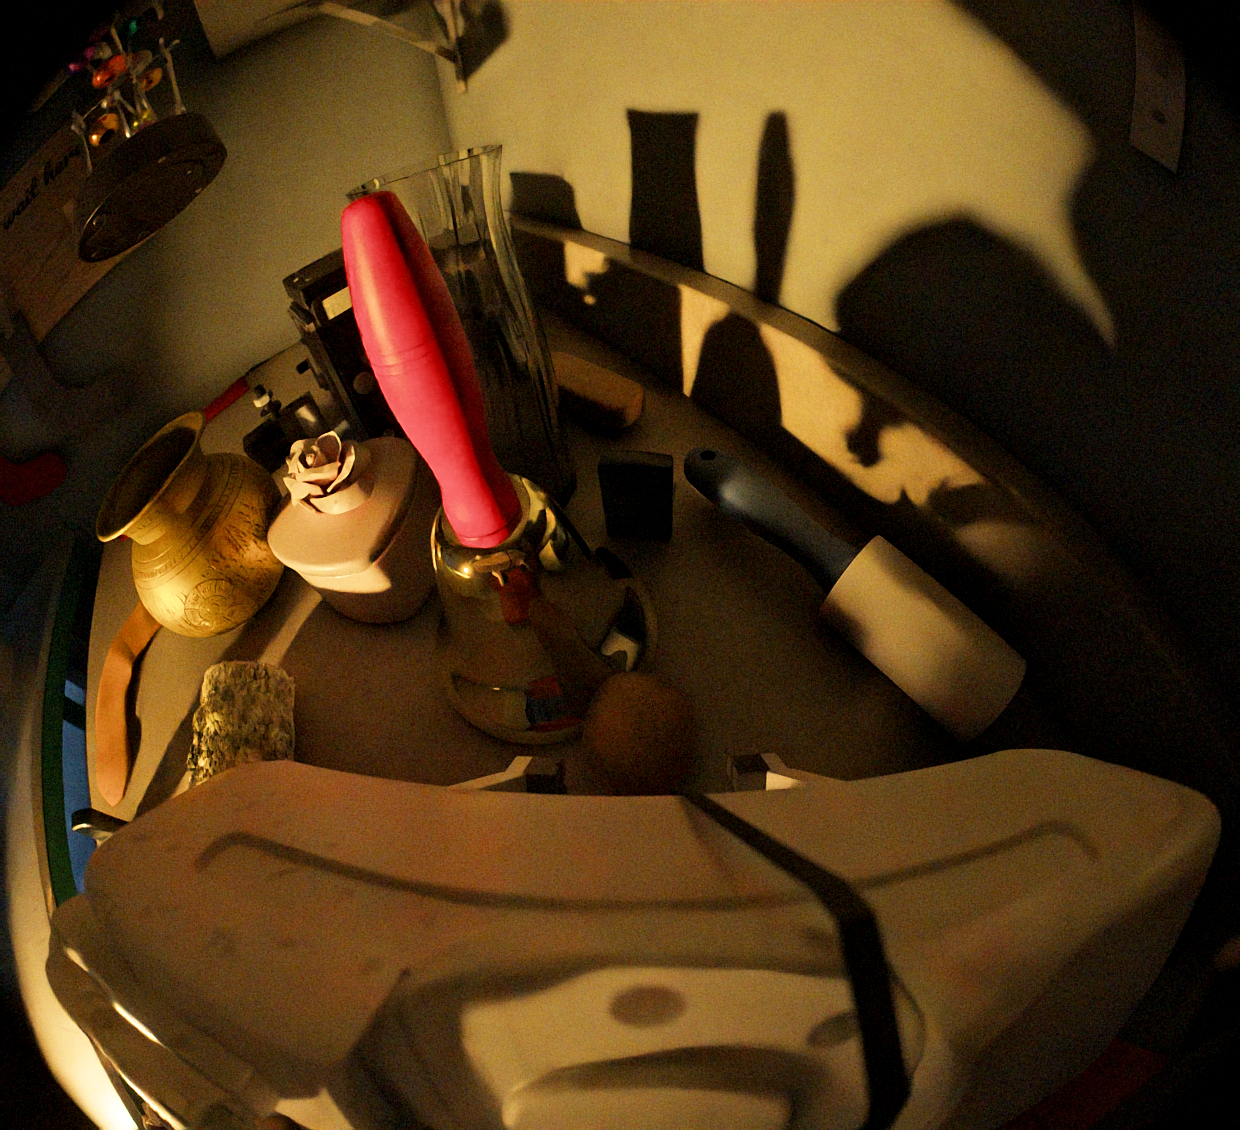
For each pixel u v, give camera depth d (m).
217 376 0.450
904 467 0.219
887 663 0.198
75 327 0.232
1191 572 0.112
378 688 0.232
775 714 0.216
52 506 0.316
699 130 0.209
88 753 0.193
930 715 0.195
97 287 0.230
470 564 0.159
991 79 0.074
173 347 0.374
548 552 0.170
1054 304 0.125
